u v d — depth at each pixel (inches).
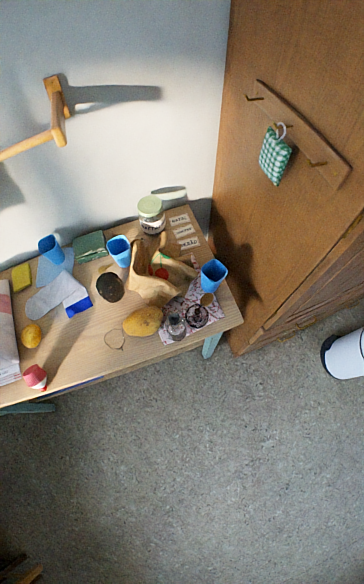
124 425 53.83
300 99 13.85
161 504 47.23
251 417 54.96
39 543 40.69
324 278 21.15
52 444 51.16
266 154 17.50
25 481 46.96
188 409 55.57
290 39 11.54
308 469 50.05
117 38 14.57
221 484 49.23
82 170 25.35
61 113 15.50
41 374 25.95
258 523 45.42
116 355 28.91
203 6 13.81
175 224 35.56
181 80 20.11
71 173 25.05
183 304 31.25
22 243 30.57
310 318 47.94
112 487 48.28
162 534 44.34
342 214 15.02
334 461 50.44
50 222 29.84
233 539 43.96
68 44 13.47
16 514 43.13
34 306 30.70
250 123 20.58
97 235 32.55
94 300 31.32
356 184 12.92
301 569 39.65
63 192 26.80
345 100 10.78
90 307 30.98
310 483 48.71
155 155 27.51
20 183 23.00
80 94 17.86
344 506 45.79
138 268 31.30
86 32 13.16
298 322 43.54
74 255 31.43
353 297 49.66
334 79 10.63
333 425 53.78
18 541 40.00
